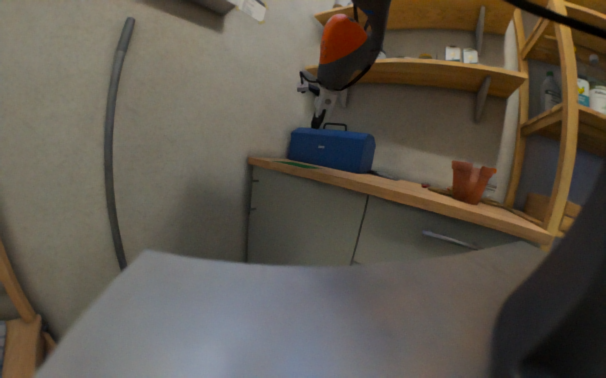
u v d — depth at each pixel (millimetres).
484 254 135
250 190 776
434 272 107
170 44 405
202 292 69
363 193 542
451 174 748
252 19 590
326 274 99
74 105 250
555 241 423
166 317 51
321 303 77
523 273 96
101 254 374
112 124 316
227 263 94
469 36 572
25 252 171
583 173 320
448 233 406
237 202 808
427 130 795
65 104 229
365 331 62
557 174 259
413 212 460
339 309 74
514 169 537
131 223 453
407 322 66
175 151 536
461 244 354
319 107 561
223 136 673
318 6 852
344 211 583
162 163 509
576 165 344
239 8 526
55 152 235
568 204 250
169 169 533
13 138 129
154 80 412
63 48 172
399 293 86
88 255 338
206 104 579
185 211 613
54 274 241
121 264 356
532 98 451
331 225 614
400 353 50
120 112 362
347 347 54
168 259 83
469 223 372
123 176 412
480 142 648
